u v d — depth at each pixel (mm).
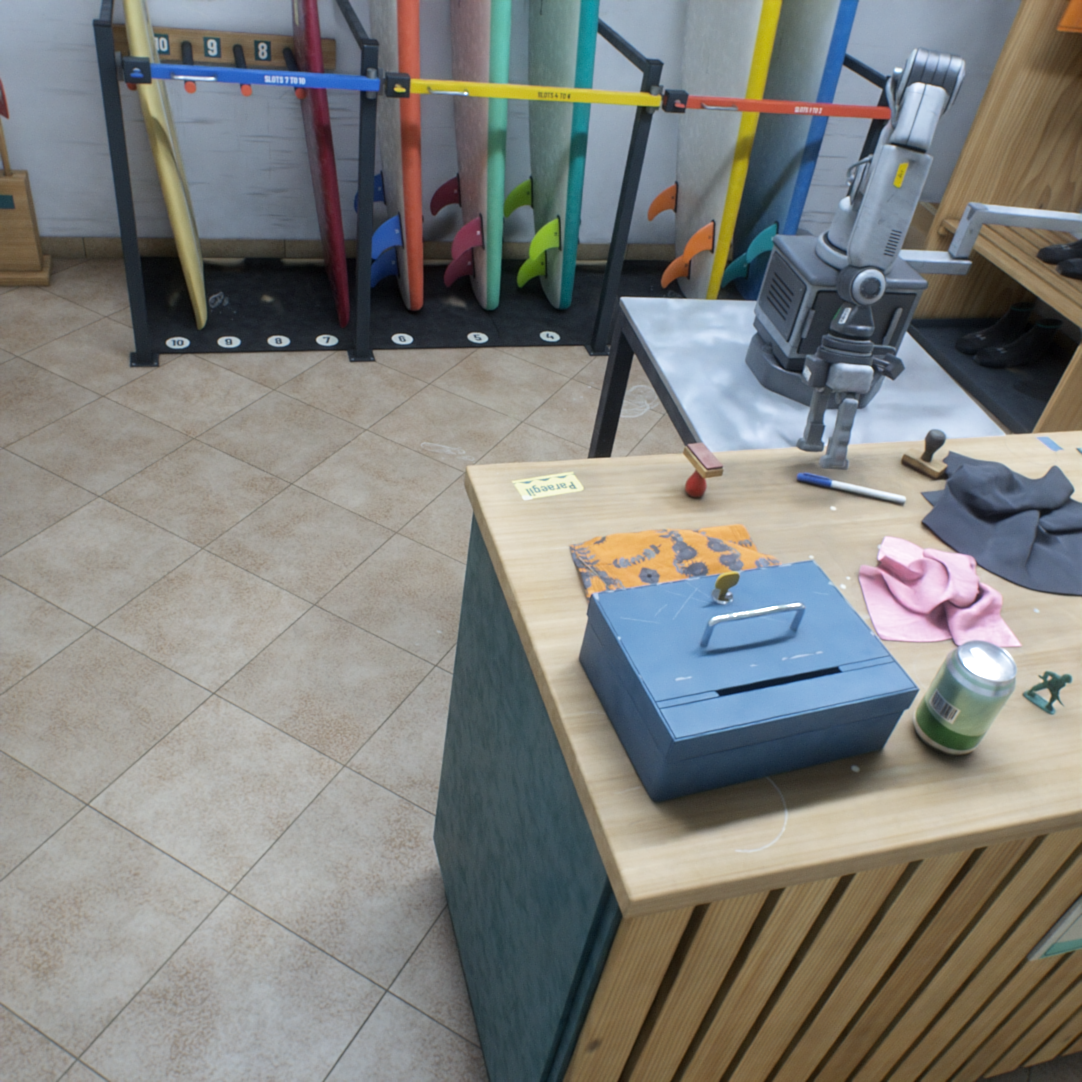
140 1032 1570
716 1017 1139
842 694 934
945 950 1205
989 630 1174
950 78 1169
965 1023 1449
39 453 2625
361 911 1774
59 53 3064
